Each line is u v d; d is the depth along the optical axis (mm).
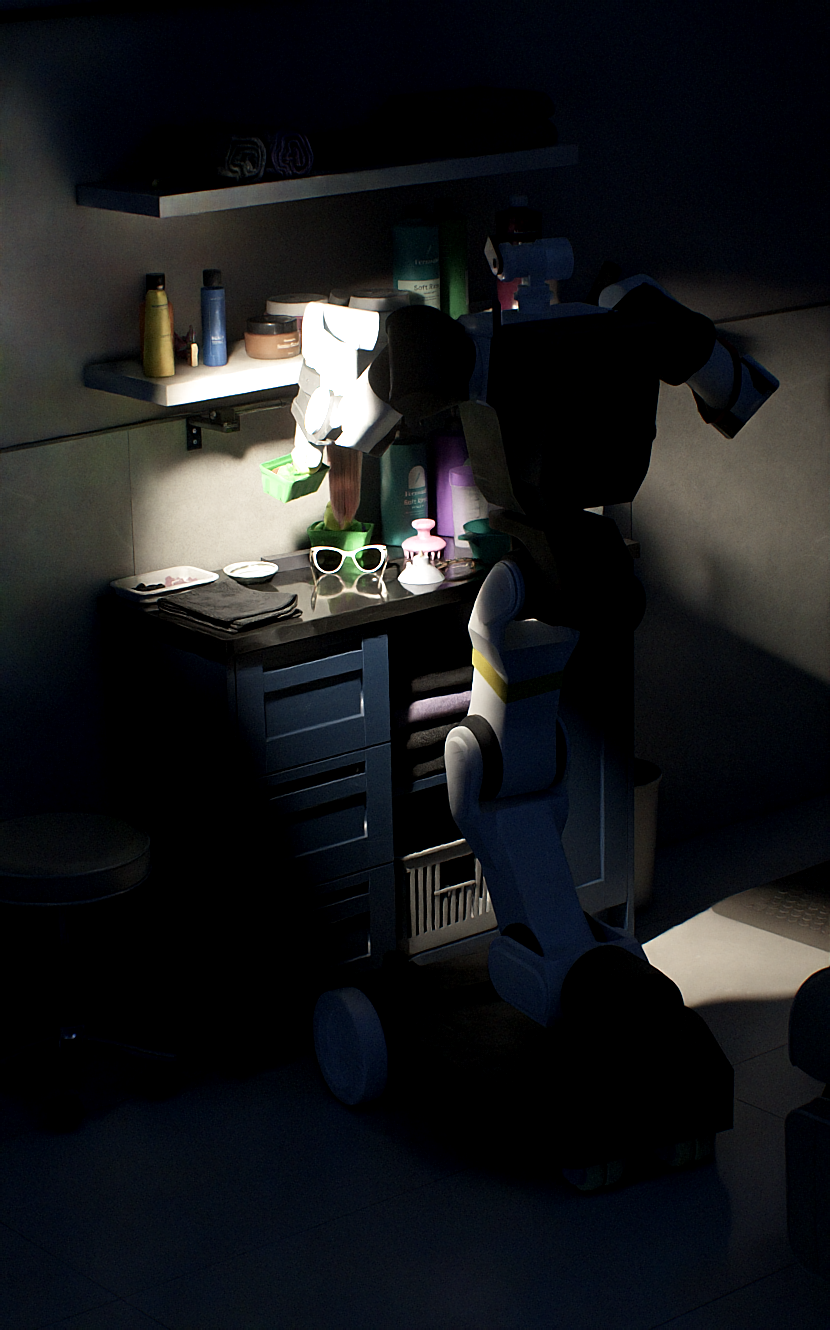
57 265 5196
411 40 5581
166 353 5147
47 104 5114
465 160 5395
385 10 5528
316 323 5081
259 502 5566
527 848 5074
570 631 5003
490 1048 5019
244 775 5184
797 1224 4419
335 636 5249
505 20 5713
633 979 4810
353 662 5287
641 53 5950
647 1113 4844
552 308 4836
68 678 5376
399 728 5434
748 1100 5196
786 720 6596
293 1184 4931
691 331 4823
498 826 5075
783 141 6251
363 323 5116
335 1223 4792
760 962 5798
